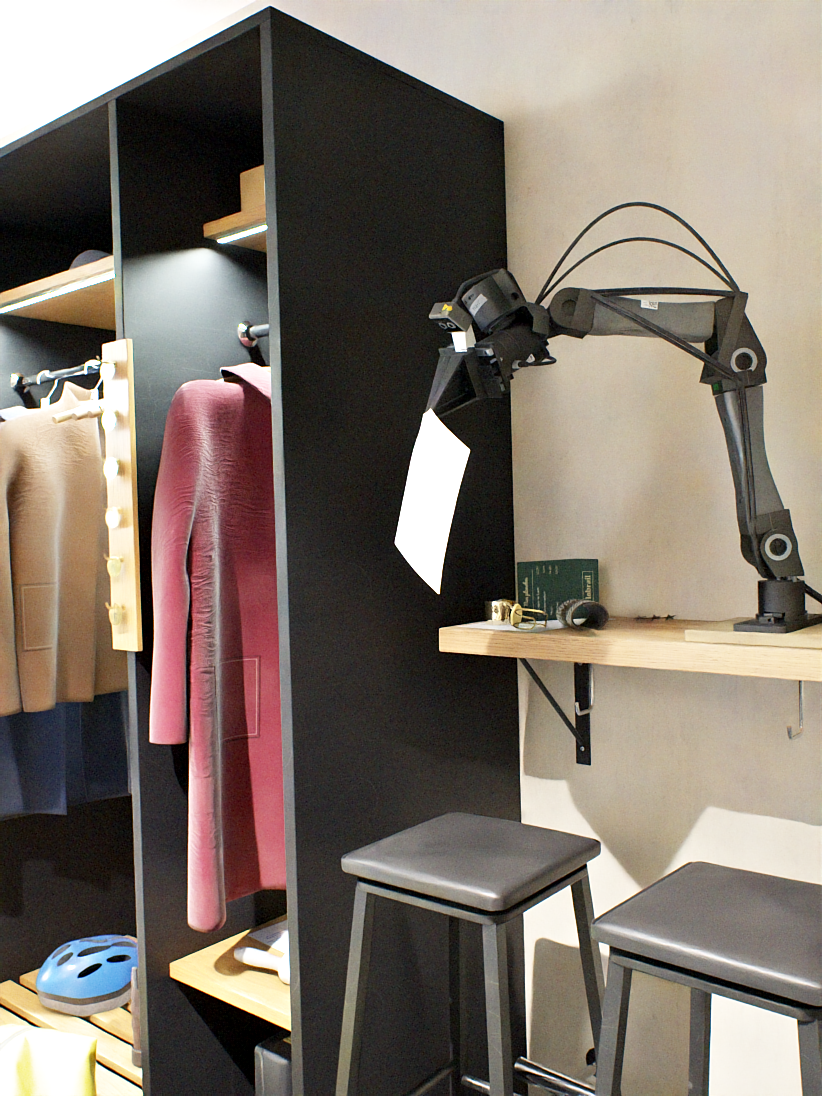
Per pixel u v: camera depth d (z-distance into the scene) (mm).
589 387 1835
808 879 1611
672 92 1711
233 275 1932
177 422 1706
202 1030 1866
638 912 1219
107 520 1748
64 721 2365
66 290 2223
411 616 1715
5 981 2485
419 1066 1725
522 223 1916
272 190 1487
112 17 2438
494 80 1946
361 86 1626
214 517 1744
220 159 1909
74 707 2532
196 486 1691
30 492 2131
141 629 1740
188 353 1849
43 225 2445
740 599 1666
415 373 1726
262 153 1989
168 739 1656
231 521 1789
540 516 1914
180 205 1837
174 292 1826
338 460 1581
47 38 2533
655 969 1170
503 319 1426
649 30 1734
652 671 1775
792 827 1624
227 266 1920
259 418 1791
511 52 1918
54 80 2770
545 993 1947
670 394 1733
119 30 2503
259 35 1527
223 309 1912
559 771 1908
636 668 1795
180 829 1831
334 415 1575
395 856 1452
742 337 1394
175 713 1655
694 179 1691
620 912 1227
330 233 1570
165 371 1810
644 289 1386
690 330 1405
